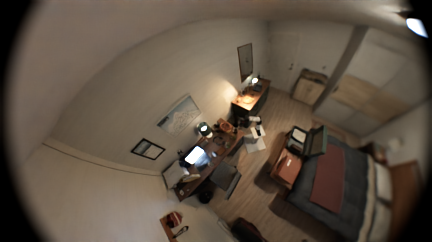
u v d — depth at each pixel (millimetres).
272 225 725
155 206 565
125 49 357
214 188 1490
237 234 724
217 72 1211
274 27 1499
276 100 2574
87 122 289
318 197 493
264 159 1620
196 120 1348
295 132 1296
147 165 932
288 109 2211
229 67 1342
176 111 996
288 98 2470
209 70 1092
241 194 1289
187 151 1514
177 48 669
